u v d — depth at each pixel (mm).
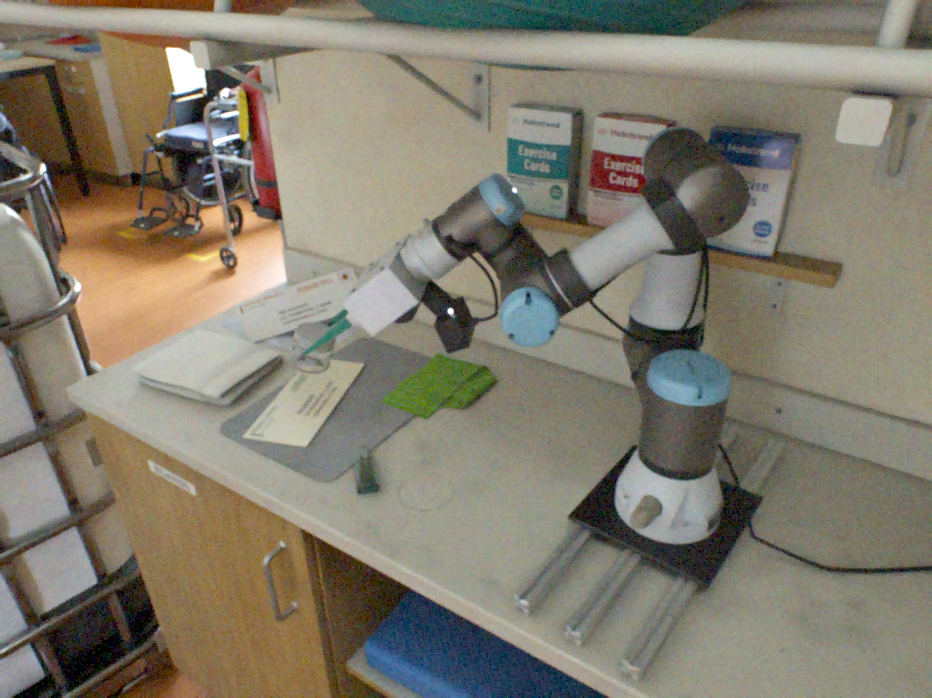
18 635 1421
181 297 3489
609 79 992
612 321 805
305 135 1372
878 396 971
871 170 860
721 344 1069
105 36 4564
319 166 1387
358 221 1392
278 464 1018
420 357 1263
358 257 1436
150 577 1423
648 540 841
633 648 721
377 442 1052
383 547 875
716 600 796
